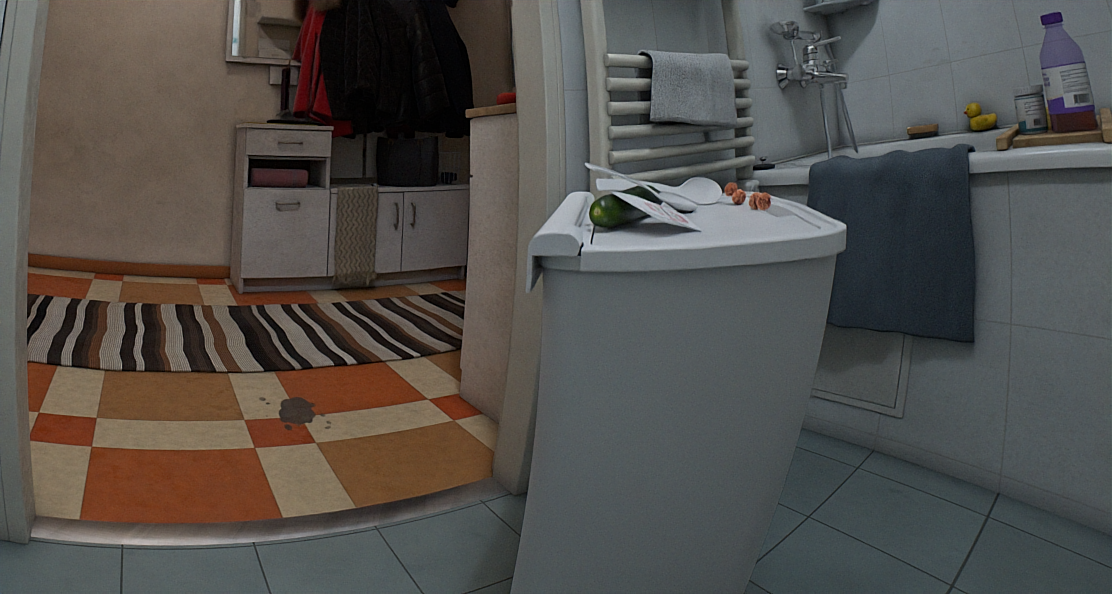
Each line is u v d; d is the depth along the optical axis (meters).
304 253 2.152
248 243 2.124
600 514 0.289
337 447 0.877
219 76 2.576
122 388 1.114
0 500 0.512
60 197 2.298
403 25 2.493
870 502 0.275
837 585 0.197
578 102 0.832
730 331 0.283
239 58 2.579
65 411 0.953
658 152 0.742
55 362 1.197
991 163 0.329
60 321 1.528
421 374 1.233
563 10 0.871
